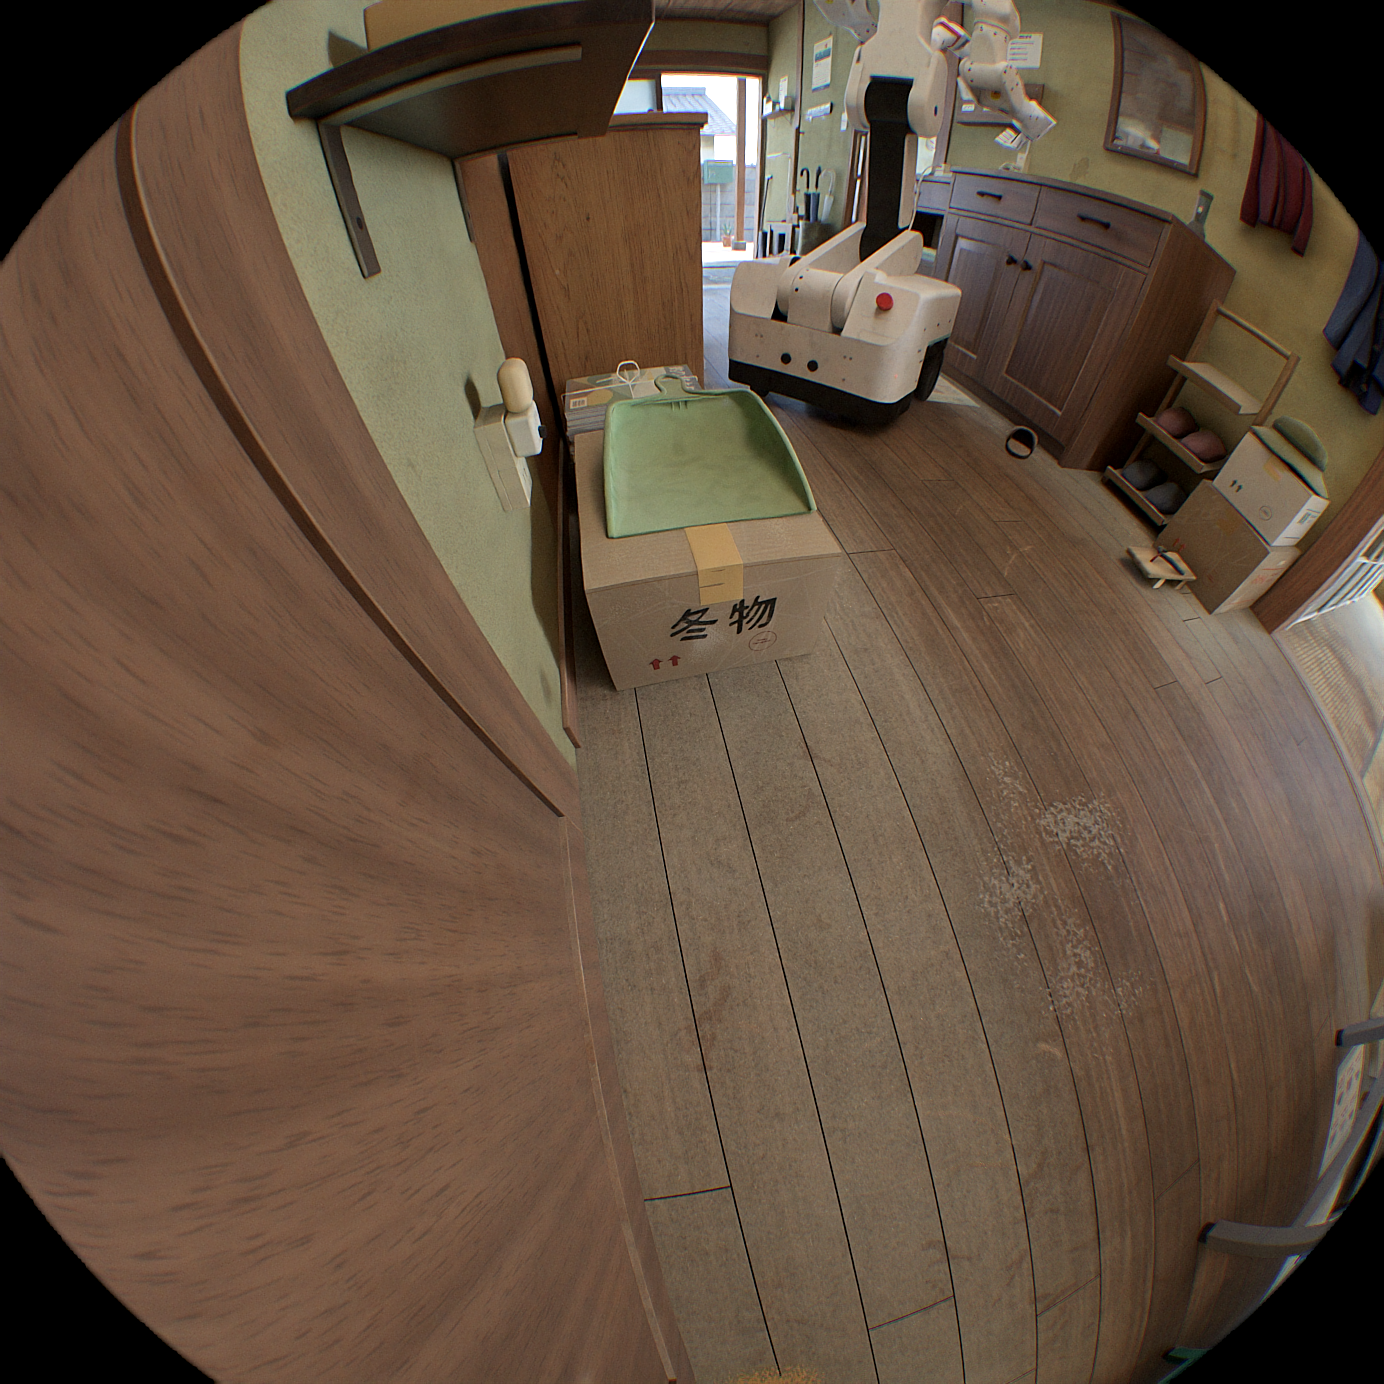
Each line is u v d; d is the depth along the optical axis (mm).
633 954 436
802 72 1297
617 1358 117
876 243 825
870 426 1036
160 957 51
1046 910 430
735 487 521
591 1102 289
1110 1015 350
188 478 71
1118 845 459
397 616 180
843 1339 190
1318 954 283
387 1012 122
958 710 579
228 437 84
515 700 344
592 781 541
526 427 329
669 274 625
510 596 383
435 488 238
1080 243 581
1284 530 446
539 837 358
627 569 449
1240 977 323
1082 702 579
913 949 425
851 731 567
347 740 142
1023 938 417
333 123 65
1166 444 702
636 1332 157
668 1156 326
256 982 75
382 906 140
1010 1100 324
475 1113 146
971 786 520
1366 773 423
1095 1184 240
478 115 129
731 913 457
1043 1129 297
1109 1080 309
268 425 95
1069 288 695
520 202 459
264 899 87
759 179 2467
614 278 615
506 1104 174
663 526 482
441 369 248
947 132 894
